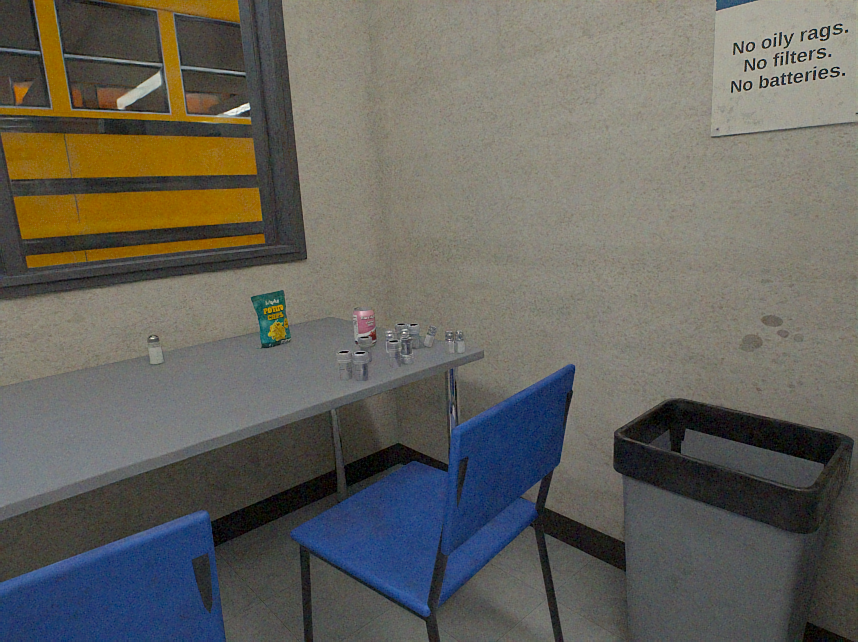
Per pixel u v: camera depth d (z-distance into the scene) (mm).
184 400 1255
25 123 3153
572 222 1602
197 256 1749
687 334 1414
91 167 3423
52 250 3326
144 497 1752
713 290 1345
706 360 1390
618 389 1595
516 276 1795
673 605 1216
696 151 1312
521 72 1631
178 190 3793
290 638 1501
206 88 6086
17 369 1479
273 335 1690
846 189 1109
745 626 1099
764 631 1072
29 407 1261
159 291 1706
